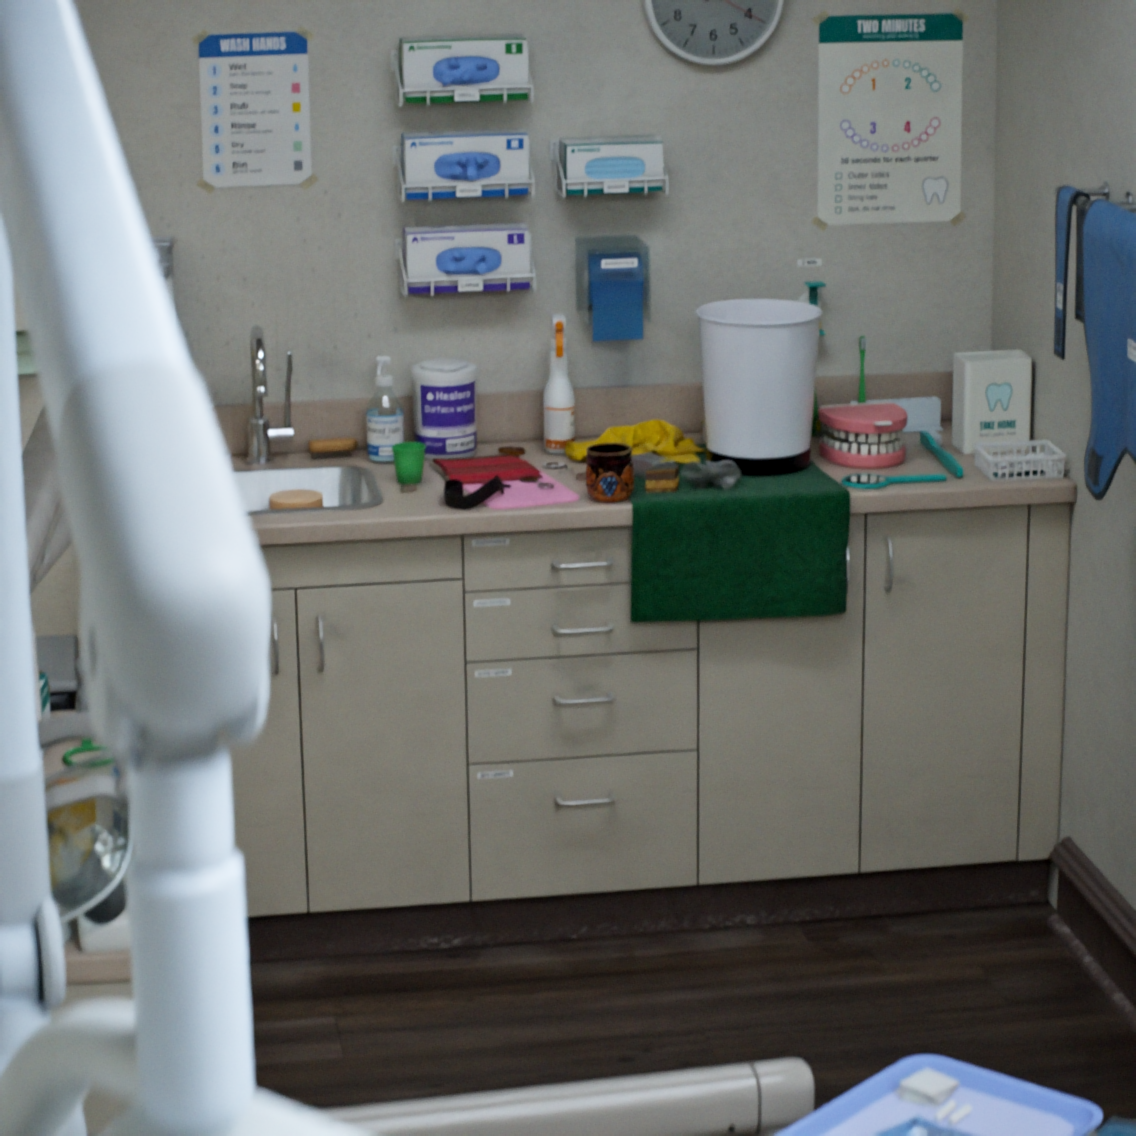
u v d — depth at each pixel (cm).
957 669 572.3
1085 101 544.7
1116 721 548.0
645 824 570.8
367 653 553.0
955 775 578.2
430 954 573.8
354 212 585.0
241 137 577.4
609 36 583.6
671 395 603.0
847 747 573.1
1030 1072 519.0
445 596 552.4
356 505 551.8
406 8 575.9
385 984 560.3
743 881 582.7
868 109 595.4
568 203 591.2
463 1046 533.5
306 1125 107.1
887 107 595.9
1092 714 561.5
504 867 568.6
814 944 575.8
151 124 574.2
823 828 576.8
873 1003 548.7
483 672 557.4
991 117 600.0
